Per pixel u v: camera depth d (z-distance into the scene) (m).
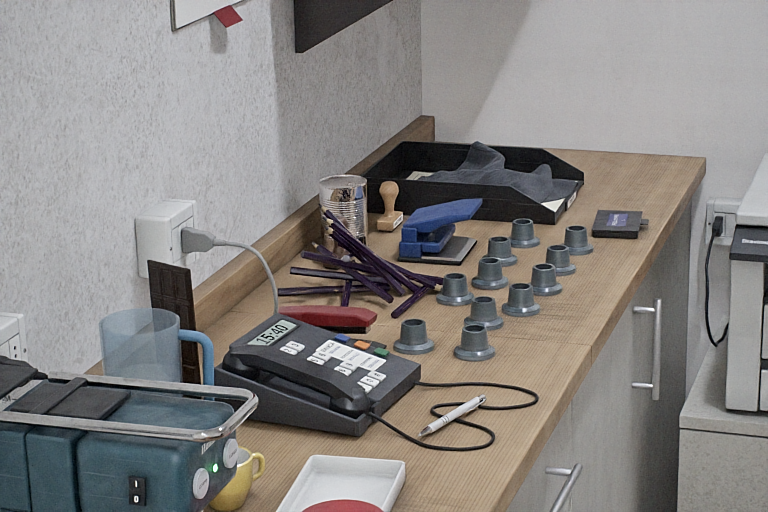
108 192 2.215
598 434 2.581
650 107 3.311
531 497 2.189
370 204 2.984
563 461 2.357
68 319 2.141
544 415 2.152
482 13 3.359
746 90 3.245
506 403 2.191
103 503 1.591
